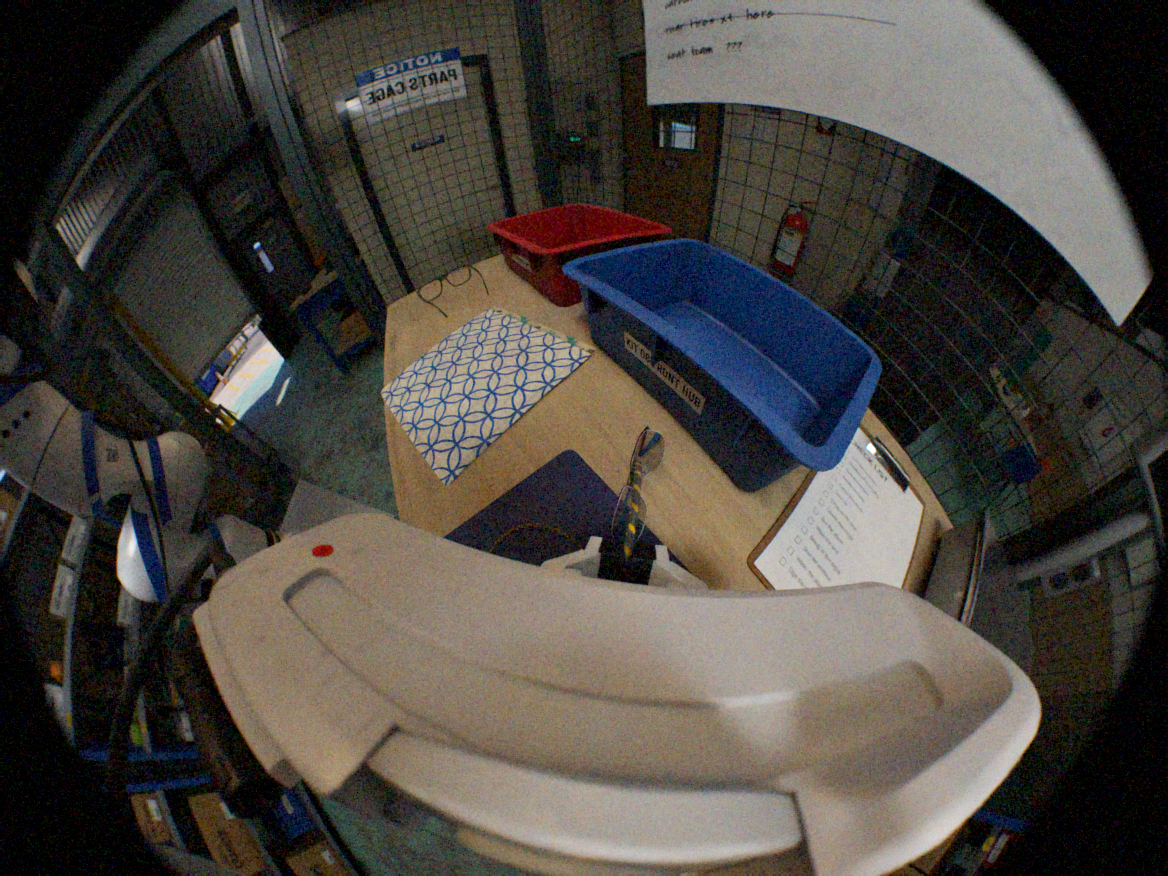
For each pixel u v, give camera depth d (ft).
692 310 1.394
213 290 3.671
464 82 1.091
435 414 1.107
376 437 4.891
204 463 0.459
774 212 3.224
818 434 0.636
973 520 0.327
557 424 1.041
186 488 0.333
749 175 3.063
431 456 0.994
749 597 0.183
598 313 1.036
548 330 1.348
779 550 0.702
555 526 0.831
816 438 0.619
